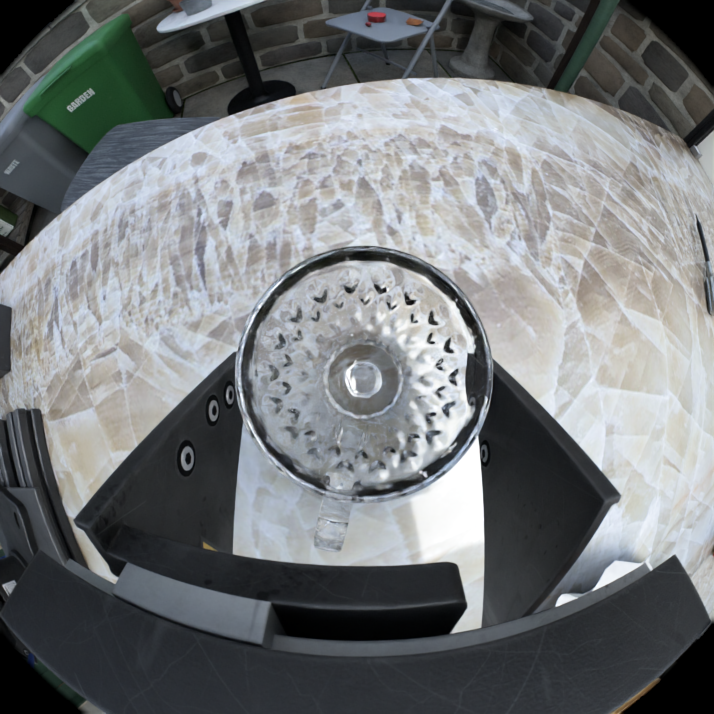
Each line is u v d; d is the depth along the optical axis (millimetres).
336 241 170
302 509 154
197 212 176
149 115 934
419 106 181
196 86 1213
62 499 156
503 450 76
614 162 175
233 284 169
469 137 177
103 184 185
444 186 172
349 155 177
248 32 949
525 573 52
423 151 176
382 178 174
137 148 622
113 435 161
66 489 157
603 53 495
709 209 170
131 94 744
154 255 173
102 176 618
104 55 440
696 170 178
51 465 160
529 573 50
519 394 71
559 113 182
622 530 142
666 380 153
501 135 177
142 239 175
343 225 171
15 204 1036
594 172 173
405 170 174
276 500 155
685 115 314
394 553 150
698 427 146
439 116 180
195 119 622
